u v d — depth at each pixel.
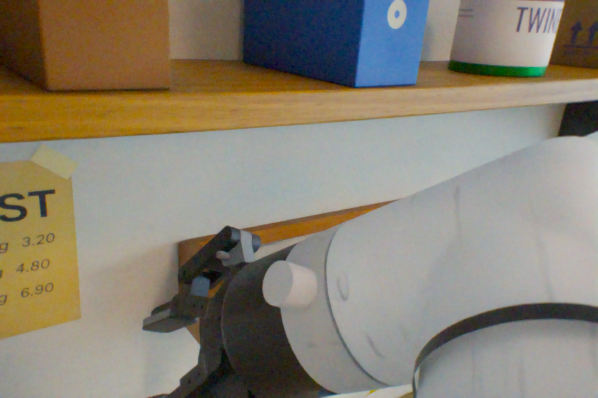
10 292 0.503
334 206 0.709
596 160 0.168
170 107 0.324
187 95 0.329
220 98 0.341
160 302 0.602
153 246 0.573
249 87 0.373
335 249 0.221
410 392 0.966
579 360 0.134
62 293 0.531
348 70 0.409
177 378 0.651
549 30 0.548
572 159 0.167
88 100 0.296
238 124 0.355
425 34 0.702
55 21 0.284
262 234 0.634
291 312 0.227
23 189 0.481
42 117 0.287
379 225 0.209
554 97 0.557
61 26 0.286
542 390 0.134
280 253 0.258
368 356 0.208
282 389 0.248
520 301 0.150
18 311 0.513
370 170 0.726
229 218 0.618
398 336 0.196
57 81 0.293
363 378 0.219
